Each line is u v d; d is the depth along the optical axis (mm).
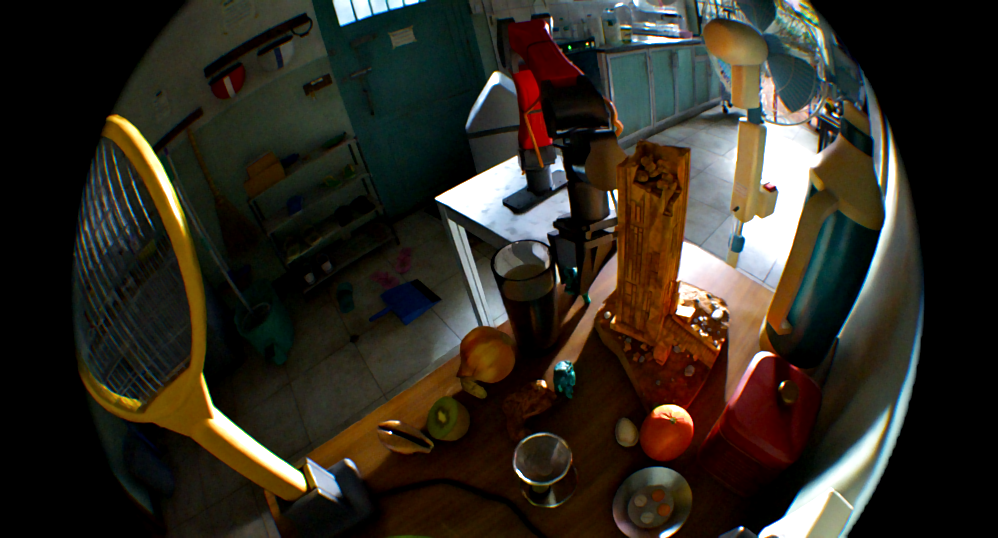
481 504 359
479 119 1584
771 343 380
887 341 135
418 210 2481
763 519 220
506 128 1608
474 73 2198
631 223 347
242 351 1788
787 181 1986
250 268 1879
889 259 186
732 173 2149
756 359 288
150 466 961
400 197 2369
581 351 483
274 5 1184
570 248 549
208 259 1698
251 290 1849
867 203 180
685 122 2912
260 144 1623
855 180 187
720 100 3233
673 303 427
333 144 1725
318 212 2060
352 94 1814
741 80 580
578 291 540
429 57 1963
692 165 2295
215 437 217
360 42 1636
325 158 1923
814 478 165
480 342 436
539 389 419
